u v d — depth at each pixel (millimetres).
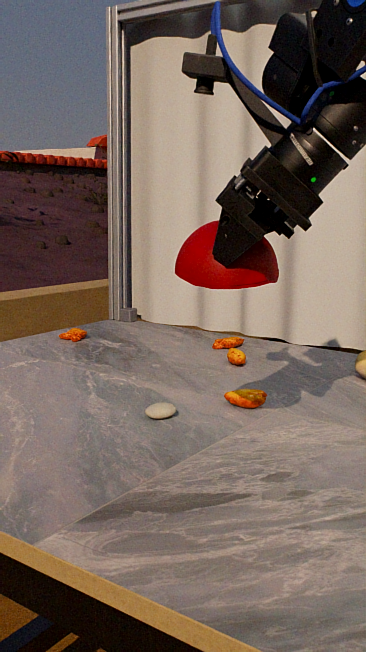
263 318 1239
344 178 1109
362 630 395
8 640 1246
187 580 443
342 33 457
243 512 541
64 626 493
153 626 423
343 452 674
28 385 897
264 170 498
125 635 455
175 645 428
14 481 593
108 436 709
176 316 1345
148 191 1335
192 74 517
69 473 612
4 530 506
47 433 715
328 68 477
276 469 628
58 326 3155
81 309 3269
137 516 531
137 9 1242
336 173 521
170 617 413
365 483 601
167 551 479
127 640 454
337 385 921
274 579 446
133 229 1389
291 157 507
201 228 550
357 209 1110
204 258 528
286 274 1194
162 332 1272
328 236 1136
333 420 773
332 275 1145
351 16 449
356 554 479
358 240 1118
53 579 492
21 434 711
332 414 795
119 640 459
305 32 510
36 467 624
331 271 1145
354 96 487
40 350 1105
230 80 515
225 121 1215
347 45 454
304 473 620
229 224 489
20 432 717
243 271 523
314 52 478
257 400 803
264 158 495
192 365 1020
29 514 532
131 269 1412
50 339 1192
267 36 1144
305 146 503
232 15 1178
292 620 403
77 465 631
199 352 1108
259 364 1033
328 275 1148
